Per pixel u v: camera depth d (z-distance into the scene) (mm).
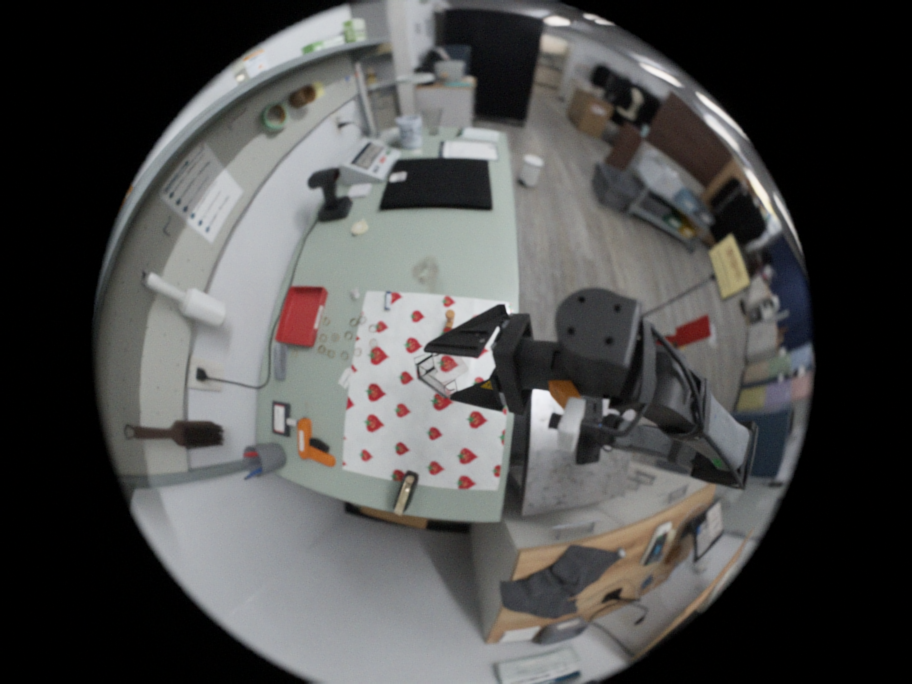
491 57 951
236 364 421
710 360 1371
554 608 262
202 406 290
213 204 212
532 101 2448
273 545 410
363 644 185
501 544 471
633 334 120
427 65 773
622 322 126
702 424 108
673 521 318
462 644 249
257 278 466
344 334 539
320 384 512
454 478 470
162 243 110
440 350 251
